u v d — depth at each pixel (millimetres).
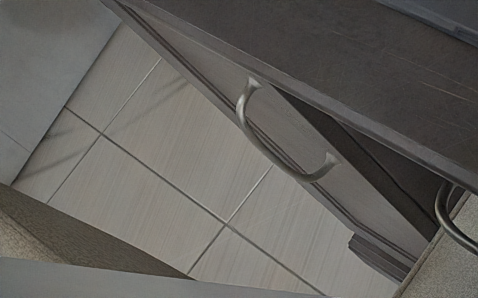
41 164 2212
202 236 1870
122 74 2214
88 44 2255
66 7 2204
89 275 72
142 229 1959
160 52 1289
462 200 1012
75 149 2176
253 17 847
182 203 1936
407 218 1130
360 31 777
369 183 1085
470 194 1012
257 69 824
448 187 756
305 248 1737
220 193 1898
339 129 1038
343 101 752
